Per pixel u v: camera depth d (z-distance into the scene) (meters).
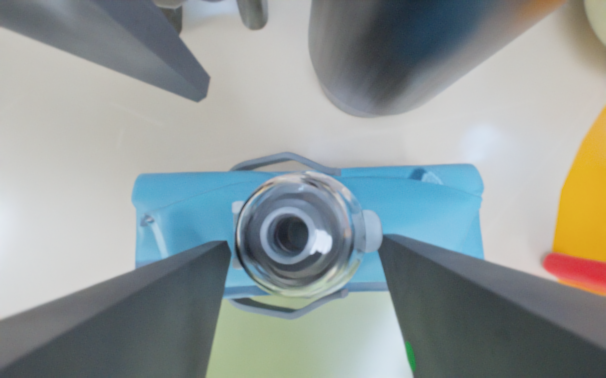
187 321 0.070
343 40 0.120
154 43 0.060
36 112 0.197
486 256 0.208
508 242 0.210
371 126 0.210
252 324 0.196
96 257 0.193
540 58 0.221
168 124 0.202
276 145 0.205
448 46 0.097
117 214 0.196
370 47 0.111
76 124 0.198
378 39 0.105
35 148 0.196
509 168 0.214
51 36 0.062
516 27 0.089
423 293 0.069
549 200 0.214
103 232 0.194
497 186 0.212
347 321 0.199
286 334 0.196
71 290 0.191
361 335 0.199
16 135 0.195
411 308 0.077
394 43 0.103
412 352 0.077
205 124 0.203
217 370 0.192
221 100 0.205
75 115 0.199
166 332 0.060
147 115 0.201
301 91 0.209
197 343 0.076
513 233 0.210
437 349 0.063
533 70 0.220
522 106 0.218
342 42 0.122
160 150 0.200
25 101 0.197
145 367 0.052
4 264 0.189
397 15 0.090
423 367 0.071
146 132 0.200
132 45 0.059
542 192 0.214
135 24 0.054
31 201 0.193
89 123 0.199
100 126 0.199
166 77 0.073
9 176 0.193
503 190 0.212
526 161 0.215
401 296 0.085
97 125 0.199
